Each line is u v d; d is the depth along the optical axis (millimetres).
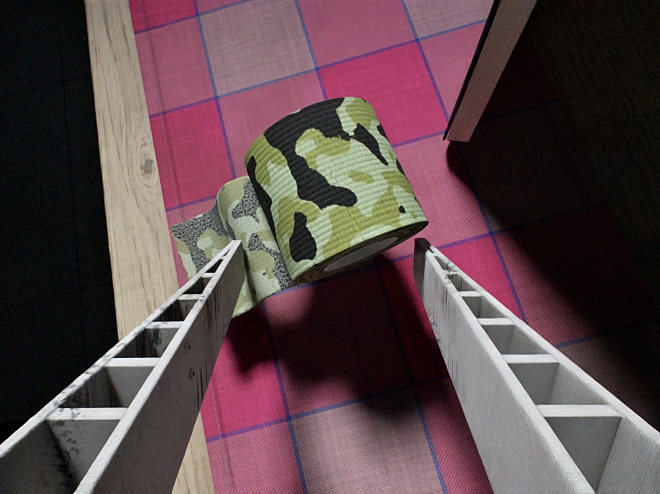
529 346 99
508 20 143
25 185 1114
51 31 1228
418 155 229
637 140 223
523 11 139
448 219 219
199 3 266
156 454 84
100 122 255
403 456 194
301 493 194
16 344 1013
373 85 241
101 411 77
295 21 256
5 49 1228
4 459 68
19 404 978
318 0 258
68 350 998
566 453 66
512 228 215
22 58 1215
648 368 194
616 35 238
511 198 218
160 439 86
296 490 195
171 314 118
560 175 219
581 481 61
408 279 213
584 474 80
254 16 260
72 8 1242
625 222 213
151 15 267
